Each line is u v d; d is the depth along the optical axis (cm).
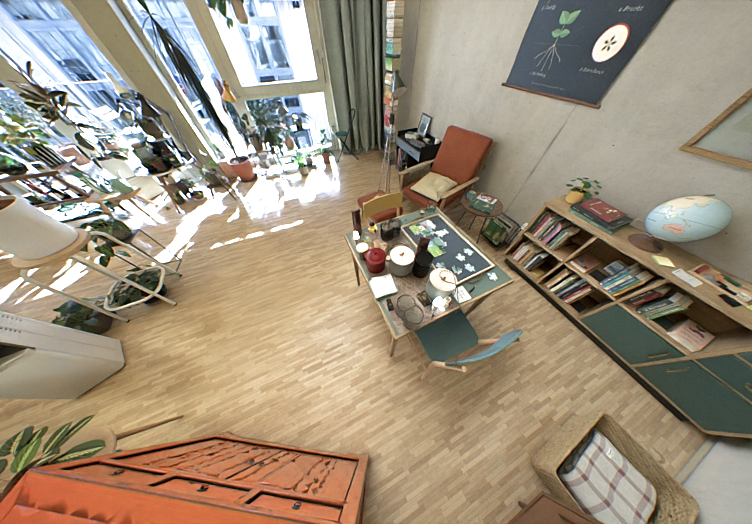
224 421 131.0
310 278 202.6
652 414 130.8
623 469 102.2
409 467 116.6
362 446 122.6
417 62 268.3
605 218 130.6
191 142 285.2
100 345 147.2
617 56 119.5
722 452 112.8
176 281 202.1
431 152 275.7
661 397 133.0
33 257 120.6
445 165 231.5
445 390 140.5
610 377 144.4
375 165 357.0
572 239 171.1
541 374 146.1
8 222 108.0
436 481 113.0
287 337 165.2
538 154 174.8
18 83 212.6
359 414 132.5
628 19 111.6
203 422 130.8
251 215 269.3
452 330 122.9
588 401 135.5
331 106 345.6
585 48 129.7
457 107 234.4
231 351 158.7
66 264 218.1
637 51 113.2
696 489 103.5
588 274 148.8
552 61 146.3
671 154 114.3
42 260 121.6
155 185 298.2
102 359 140.9
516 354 154.9
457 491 110.5
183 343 163.0
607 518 92.4
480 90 202.8
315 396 139.1
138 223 261.3
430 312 102.9
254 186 316.4
